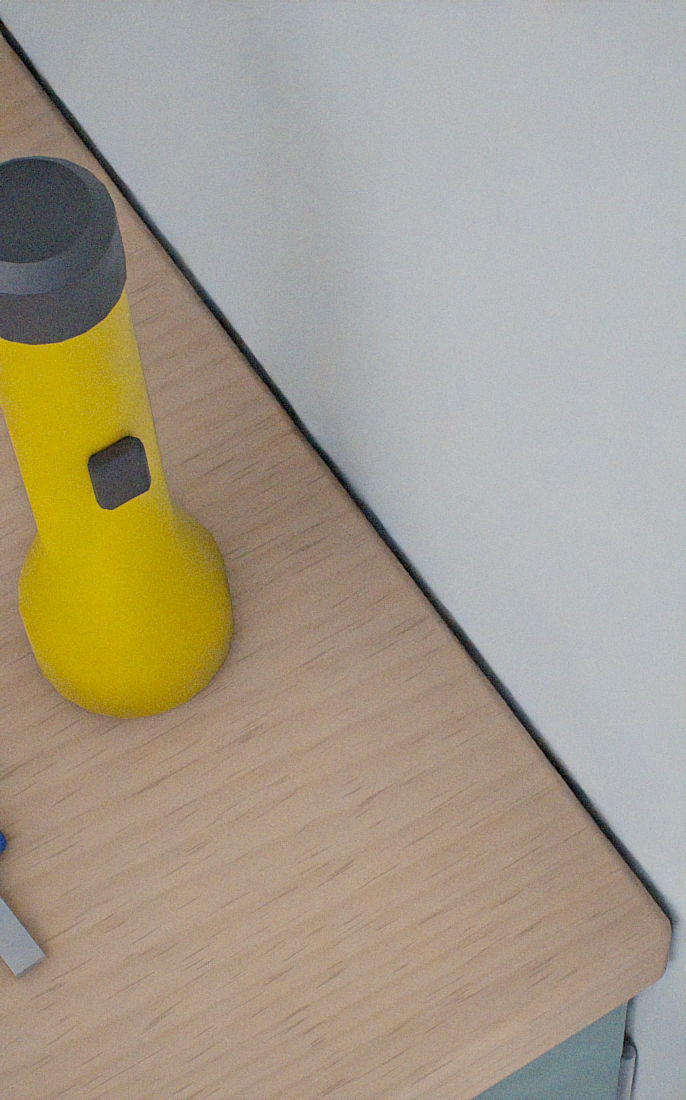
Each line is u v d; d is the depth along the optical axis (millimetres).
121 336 501
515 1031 567
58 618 578
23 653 612
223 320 660
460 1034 565
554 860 582
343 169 518
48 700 606
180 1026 569
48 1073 565
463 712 600
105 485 524
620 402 452
